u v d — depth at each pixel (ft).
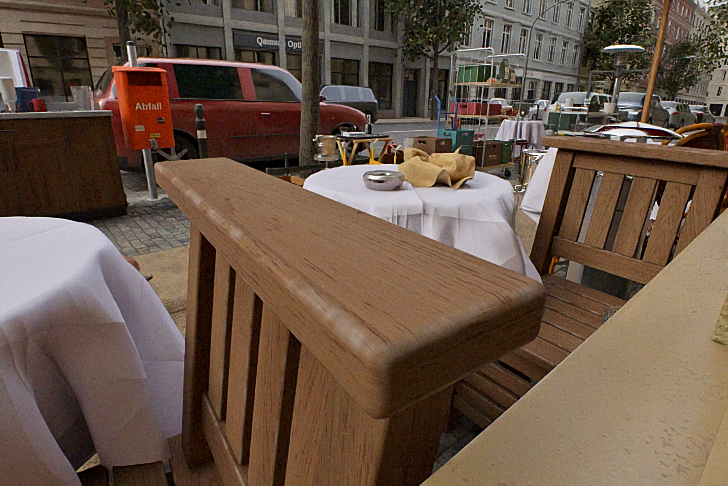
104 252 1.981
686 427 0.668
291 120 17.878
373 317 0.479
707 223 3.045
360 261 0.647
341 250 0.694
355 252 0.686
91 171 10.492
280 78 17.604
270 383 1.175
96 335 1.744
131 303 2.119
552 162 6.968
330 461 0.774
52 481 1.558
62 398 1.821
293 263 0.635
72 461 1.973
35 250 1.987
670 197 3.291
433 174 3.521
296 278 0.587
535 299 0.564
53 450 1.546
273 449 1.172
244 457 1.449
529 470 0.618
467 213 3.052
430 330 0.459
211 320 1.753
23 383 1.451
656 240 3.384
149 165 12.869
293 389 1.138
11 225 2.380
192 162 1.678
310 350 0.557
